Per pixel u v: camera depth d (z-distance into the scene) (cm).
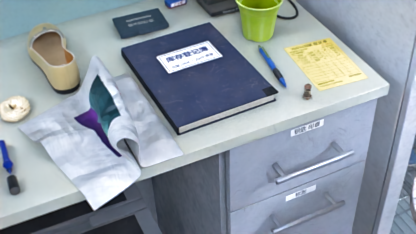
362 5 124.5
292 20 129.0
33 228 142.7
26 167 95.6
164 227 174.6
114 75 113.9
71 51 119.8
